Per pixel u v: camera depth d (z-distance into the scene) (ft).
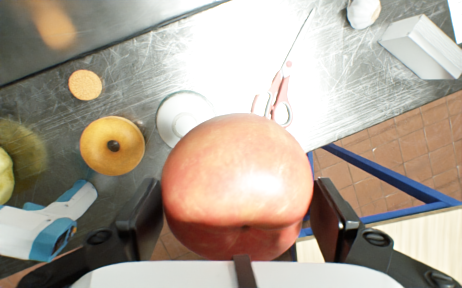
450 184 5.384
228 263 0.264
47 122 1.377
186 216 0.392
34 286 0.288
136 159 1.357
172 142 1.332
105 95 1.383
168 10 1.164
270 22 1.403
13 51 0.931
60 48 1.100
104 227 0.353
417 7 1.482
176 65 1.393
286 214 0.389
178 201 0.398
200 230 0.393
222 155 0.379
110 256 0.305
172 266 0.261
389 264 0.312
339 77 1.517
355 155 3.051
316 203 0.452
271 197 0.375
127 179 1.497
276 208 0.380
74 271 0.309
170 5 1.107
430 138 5.084
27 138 1.383
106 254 0.308
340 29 1.456
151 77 1.391
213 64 1.415
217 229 0.387
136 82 1.387
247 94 1.473
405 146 5.057
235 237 0.404
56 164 1.430
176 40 1.366
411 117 4.927
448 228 1.807
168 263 0.266
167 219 0.443
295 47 1.423
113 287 0.237
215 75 1.429
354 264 0.289
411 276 0.296
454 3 1.498
